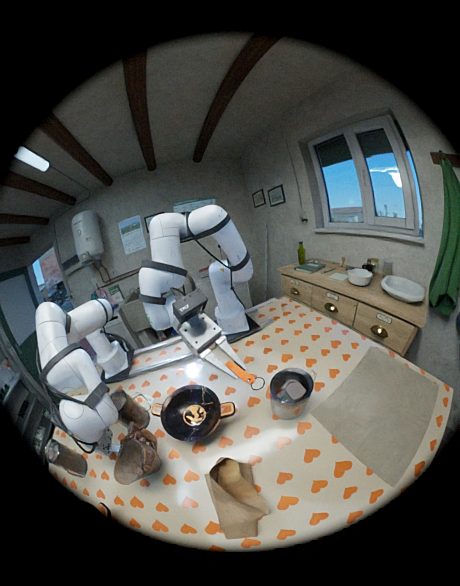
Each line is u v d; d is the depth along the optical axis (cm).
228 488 9.6
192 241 175.3
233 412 24.6
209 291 139.7
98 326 25.8
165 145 90.9
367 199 60.3
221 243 35.3
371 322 48.7
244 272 43.6
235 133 98.1
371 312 48.1
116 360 41.2
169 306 33.3
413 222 35.6
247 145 126.8
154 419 26.8
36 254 66.6
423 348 36.0
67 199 68.6
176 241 32.3
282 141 87.9
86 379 13.4
